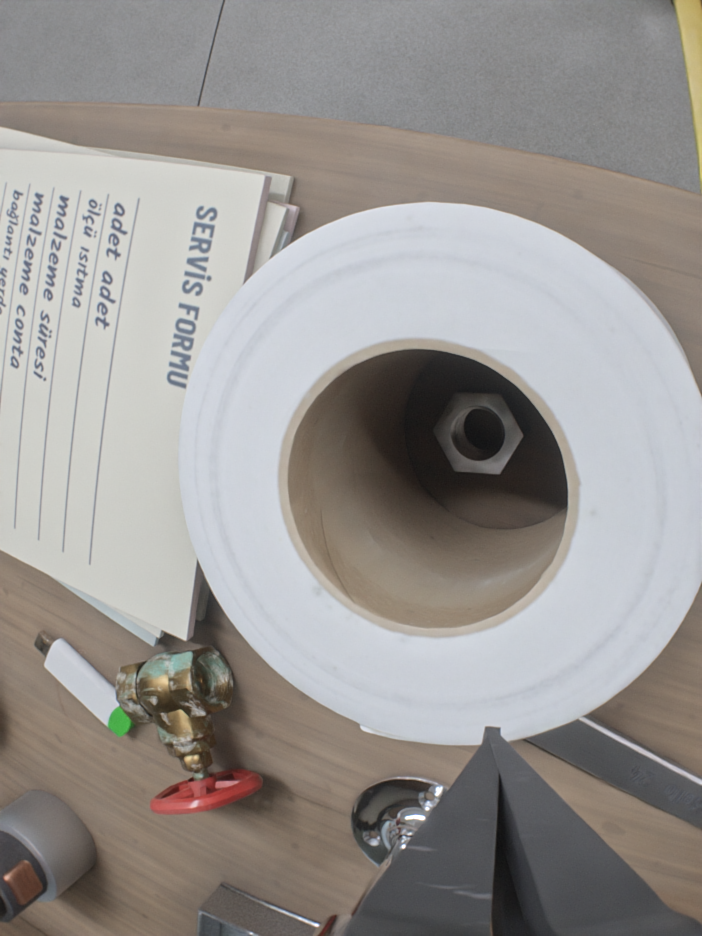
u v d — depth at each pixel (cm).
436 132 114.3
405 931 8.9
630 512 19.0
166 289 32.6
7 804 48.7
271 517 22.9
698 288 26.8
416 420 32.0
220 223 31.1
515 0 104.8
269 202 30.8
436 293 19.8
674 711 30.1
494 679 21.3
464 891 10.3
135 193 32.3
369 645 22.5
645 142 103.0
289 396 21.9
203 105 127.6
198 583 35.4
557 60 104.9
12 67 142.0
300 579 22.9
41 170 34.0
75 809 45.5
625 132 103.8
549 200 28.2
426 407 31.7
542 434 30.2
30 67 140.2
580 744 31.3
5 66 142.7
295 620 23.3
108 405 34.9
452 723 22.1
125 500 35.6
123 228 32.9
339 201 31.3
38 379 36.3
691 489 18.4
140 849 44.0
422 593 24.3
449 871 10.7
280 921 39.3
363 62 115.9
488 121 111.0
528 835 11.5
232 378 22.5
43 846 42.1
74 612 41.3
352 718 23.4
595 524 19.4
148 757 41.6
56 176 33.8
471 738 22.0
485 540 29.7
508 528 31.4
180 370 33.1
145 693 36.0
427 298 19.9
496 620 21.0
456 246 19.4
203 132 32.9
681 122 100.3
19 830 42.0
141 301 33.2
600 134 105.3
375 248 20.2
